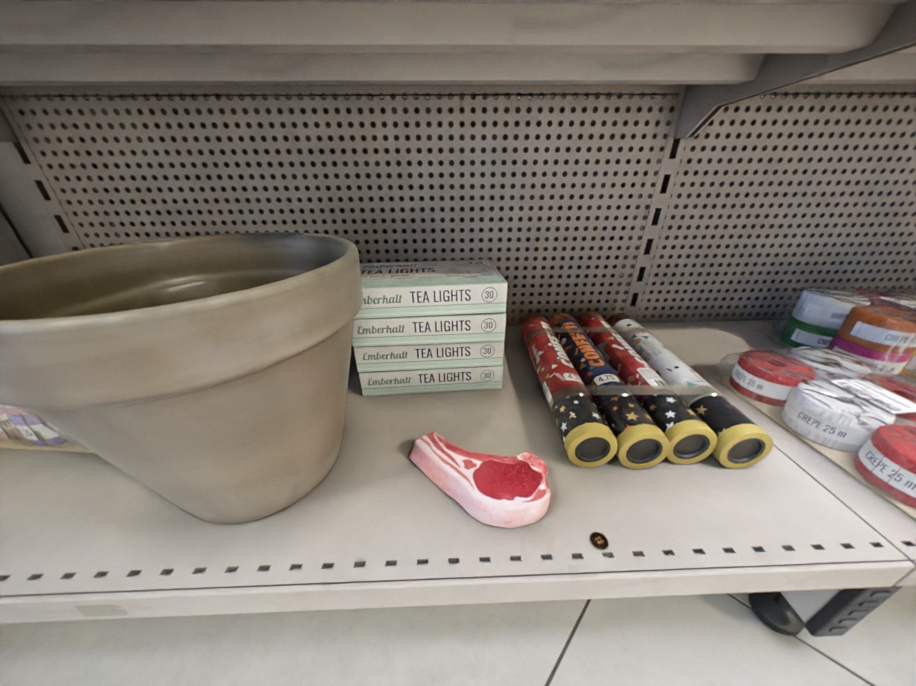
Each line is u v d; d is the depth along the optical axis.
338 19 0.247
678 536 0.274
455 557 0.260
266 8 0.242
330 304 0.222
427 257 0.580
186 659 0.337
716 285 0.623
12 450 0.365
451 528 0.281
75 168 0.498
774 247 0.591
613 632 0.354
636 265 0.598
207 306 0.162
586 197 0.541
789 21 0.256
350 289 0.245
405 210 0.541
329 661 0.335
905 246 0.598
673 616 0.367
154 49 0.264
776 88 0.356
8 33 0.247
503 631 0.356
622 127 0.495
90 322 0.143
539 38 0.258
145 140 0.484
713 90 0.427
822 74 0.312
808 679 0.321
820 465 0.338
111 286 0.290
